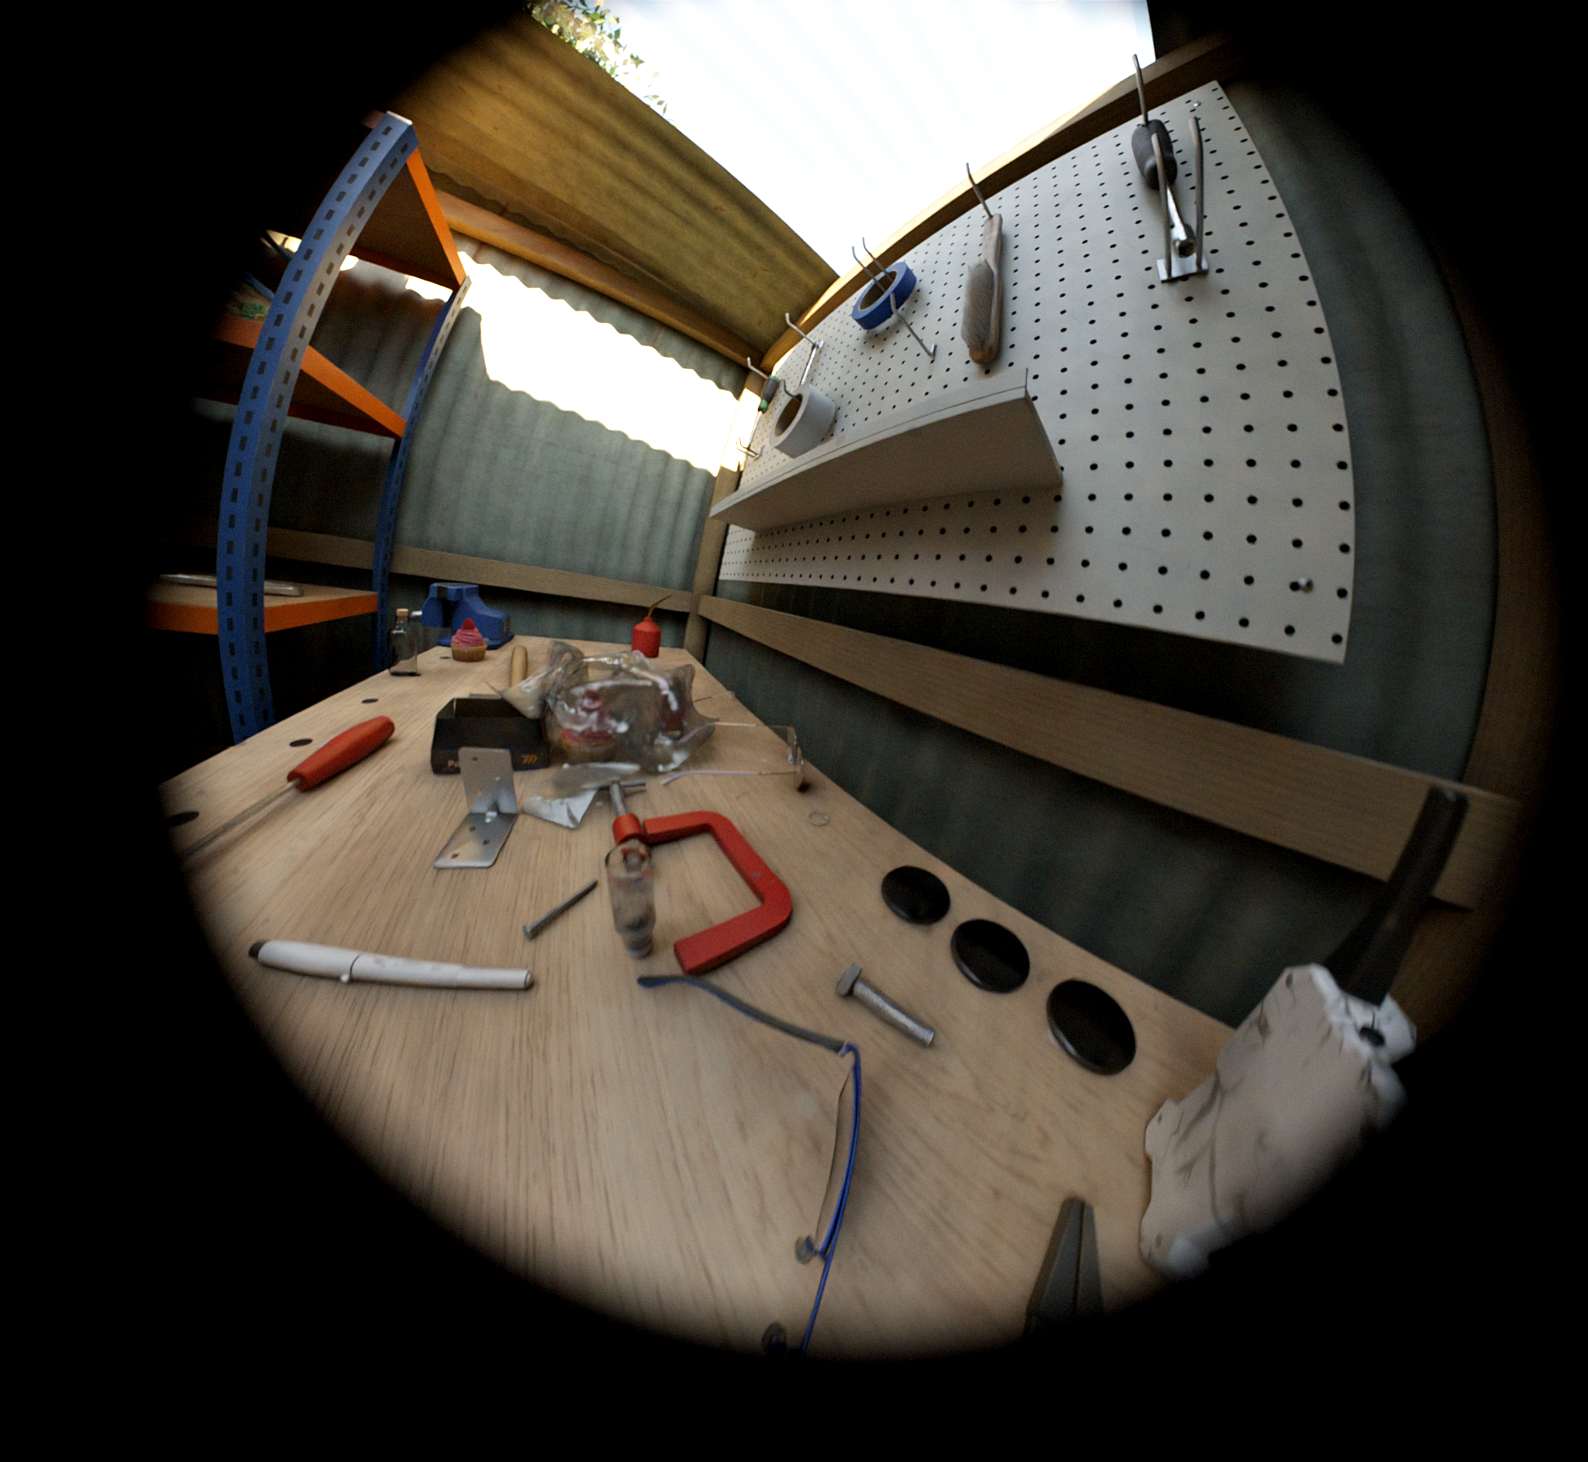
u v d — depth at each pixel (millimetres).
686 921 144
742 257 558
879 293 348
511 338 447
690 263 570
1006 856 288
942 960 149
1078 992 116
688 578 1006
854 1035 100
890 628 452
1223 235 82
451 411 411
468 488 491
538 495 631
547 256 395
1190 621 135
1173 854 180
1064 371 187
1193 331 115
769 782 333
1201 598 130
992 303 212
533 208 320
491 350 427
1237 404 106
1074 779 253
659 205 390
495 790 152
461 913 84
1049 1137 52
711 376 865
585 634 797
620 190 337
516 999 66
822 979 129
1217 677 179
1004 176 263
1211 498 124
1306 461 83
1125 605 163
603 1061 61
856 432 221
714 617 852
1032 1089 72
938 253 288
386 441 320
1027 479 203
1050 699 235
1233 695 167
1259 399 96
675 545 953
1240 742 132
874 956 149
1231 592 118
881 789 425
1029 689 249
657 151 269
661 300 640
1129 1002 107
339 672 320
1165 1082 60
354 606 282
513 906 104
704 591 1004
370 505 329
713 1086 66
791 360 591
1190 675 191
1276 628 100
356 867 64
